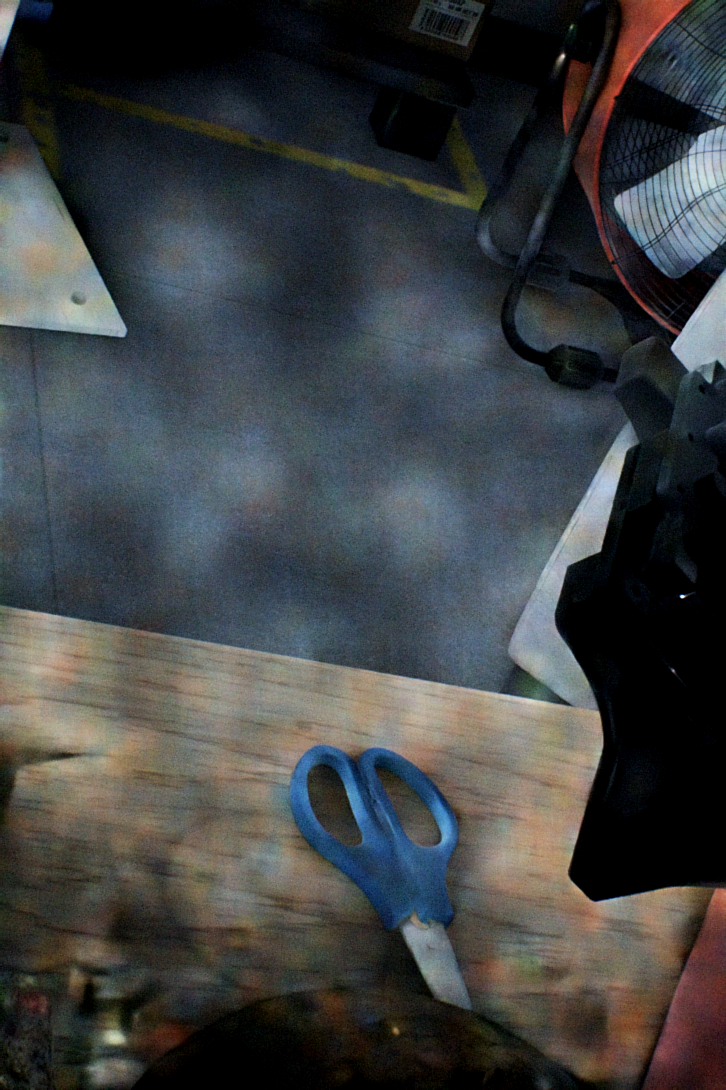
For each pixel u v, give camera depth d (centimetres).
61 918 61.2
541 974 67.4
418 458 266.9
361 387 275.1
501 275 317.8
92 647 71.1
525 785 74.6
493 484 269.2
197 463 246.3
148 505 235.9
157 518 234.7
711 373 54.6
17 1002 54.8
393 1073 47.1
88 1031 58.3
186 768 68.3
